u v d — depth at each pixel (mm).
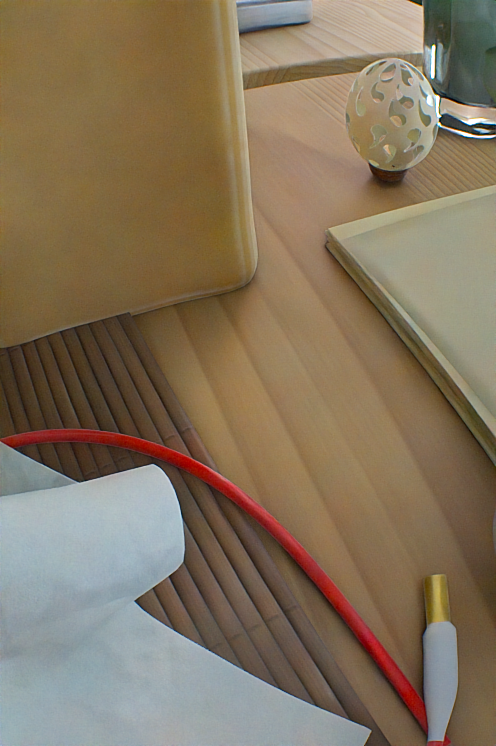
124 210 185
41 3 122
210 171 181
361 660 139
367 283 218
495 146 291
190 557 157
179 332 214
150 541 126
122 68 146
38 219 177
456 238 224
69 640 123
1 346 210
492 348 187
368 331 209
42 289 198
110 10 131
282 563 158
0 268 184
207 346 209
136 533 124
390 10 474
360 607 149
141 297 213
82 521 116
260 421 188
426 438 180
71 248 189
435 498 167
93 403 191
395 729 126
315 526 165
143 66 148
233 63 155
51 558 110
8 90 139
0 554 102
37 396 195
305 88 341
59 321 210
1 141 151
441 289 206
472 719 124
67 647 125
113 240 192
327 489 172
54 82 143
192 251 205
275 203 260
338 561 158
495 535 128
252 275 224
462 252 218
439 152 285
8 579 103
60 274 196
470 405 175
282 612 146
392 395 191
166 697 125
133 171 175
